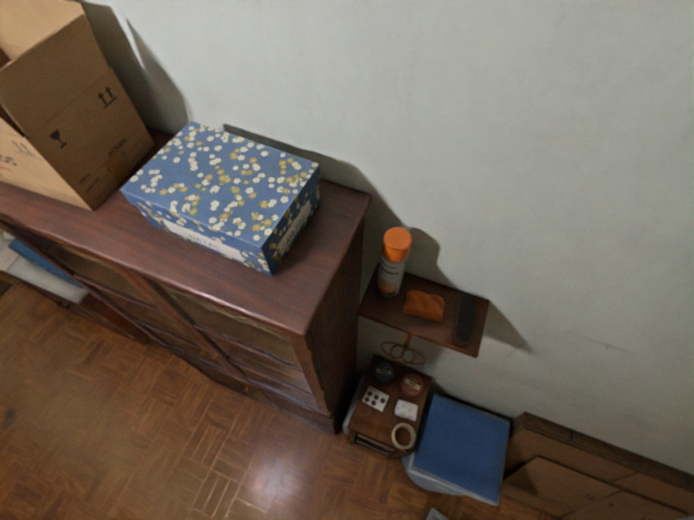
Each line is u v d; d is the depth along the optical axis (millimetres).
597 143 542
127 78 815
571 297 862
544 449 1690
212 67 699
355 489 2148
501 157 624
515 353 1213
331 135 729
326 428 2151
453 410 1706
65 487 2130
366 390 1672
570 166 589
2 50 769
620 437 1482
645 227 629
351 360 1713
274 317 650
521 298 942
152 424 2316
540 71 492
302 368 960
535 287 883
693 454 1349
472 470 1582
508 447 1808
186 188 660
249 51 639
